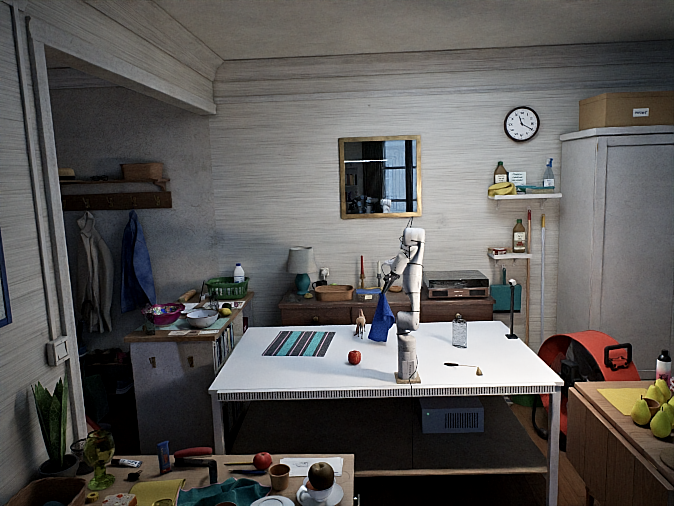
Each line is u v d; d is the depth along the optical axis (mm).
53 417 1646
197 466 1845
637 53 3701
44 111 1781
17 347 1624
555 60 3740
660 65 3744
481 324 3435
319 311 3650
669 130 3230
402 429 3079
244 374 2706
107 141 4007
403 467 2683
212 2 2518
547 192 3787
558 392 2501
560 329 3965
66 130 4009
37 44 1753
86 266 4021
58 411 1654
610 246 3371
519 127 3831
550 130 3846
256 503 1531
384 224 4005
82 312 4054
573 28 3223
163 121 3965
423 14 2828
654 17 3041
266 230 4054
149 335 3057
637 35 3454
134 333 3108
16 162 1643
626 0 2707
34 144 1737
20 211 1656
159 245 4111
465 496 2796
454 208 3963
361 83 3857
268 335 3356
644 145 3267
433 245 4012
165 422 3128
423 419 3009
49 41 1816
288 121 3922
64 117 3995
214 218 4059
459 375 2596
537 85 3783
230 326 3506
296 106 3903
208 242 4090
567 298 3813
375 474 2630
